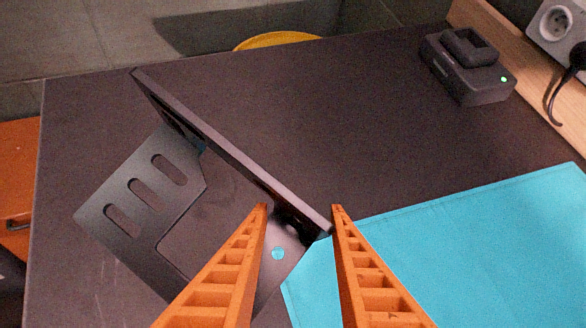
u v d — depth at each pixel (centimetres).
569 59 50.1
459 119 57.5
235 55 63.8
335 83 60.9
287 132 53.7
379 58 65.7
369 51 66.8
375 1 102.6
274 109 56.4
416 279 41.4
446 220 46.2
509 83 57.5
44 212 43.7
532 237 45.5
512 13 63.1
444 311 39.4
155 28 108.8
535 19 55.9
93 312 37.3
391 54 66.7
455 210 47.2
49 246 41.2
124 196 19.1
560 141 56.0
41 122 52.0
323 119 55.8
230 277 11.4
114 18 102.9
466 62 57.9
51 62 106.8
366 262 12.3
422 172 50.8
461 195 48.7
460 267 42.6
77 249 41.2
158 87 14.8
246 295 10.7
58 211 43.9
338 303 39.2
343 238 13.5
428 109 58.5
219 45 120.1
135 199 19.1
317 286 40.2
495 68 59.5
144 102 55.6
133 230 43.0
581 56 48.3
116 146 50.3
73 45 105.0
